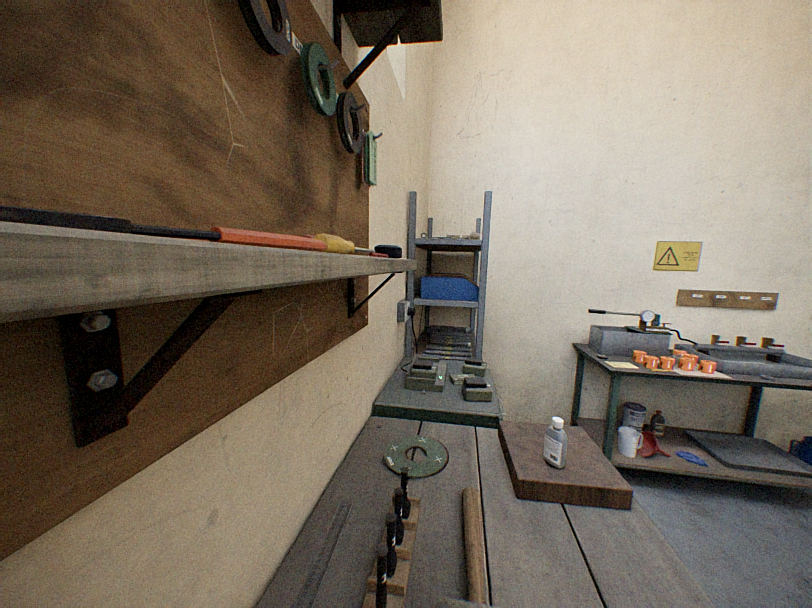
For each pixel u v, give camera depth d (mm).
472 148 2206
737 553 1455
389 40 605
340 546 520
